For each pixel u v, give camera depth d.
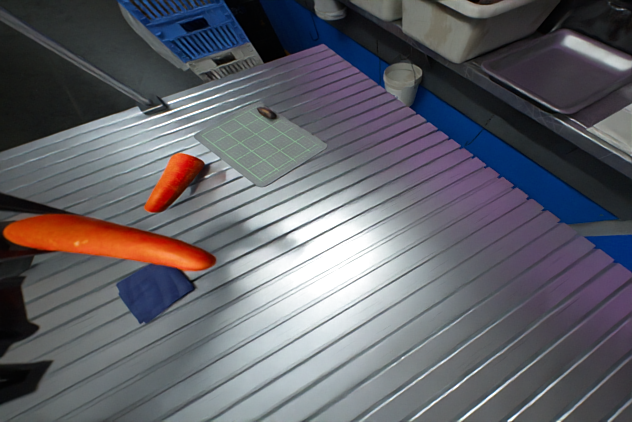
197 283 0.311
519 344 0.279
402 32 0.477
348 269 0.317
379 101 0.452
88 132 0.424
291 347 0.279
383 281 0.310
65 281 0.313
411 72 0.603
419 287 0.318
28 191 0.372
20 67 1.605
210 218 0.351
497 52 0.433
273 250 0.329
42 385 0.265
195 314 0.295
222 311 0.296
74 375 0.269
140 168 0.389
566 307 0.295
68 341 0.284
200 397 0.261
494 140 0.597
